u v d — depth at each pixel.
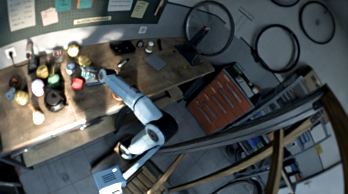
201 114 2.061
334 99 0.159
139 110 0.503
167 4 1.205
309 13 0.858
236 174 1.817
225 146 1.996
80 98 0.774
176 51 1.516
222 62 2.039
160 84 1.135
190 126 2.121
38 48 0.726
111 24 1.016
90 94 0.821
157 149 0.892
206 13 1.680
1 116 0.421
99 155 1.344
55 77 0.688
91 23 0.887
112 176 0.428
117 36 1.195
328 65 0.845
